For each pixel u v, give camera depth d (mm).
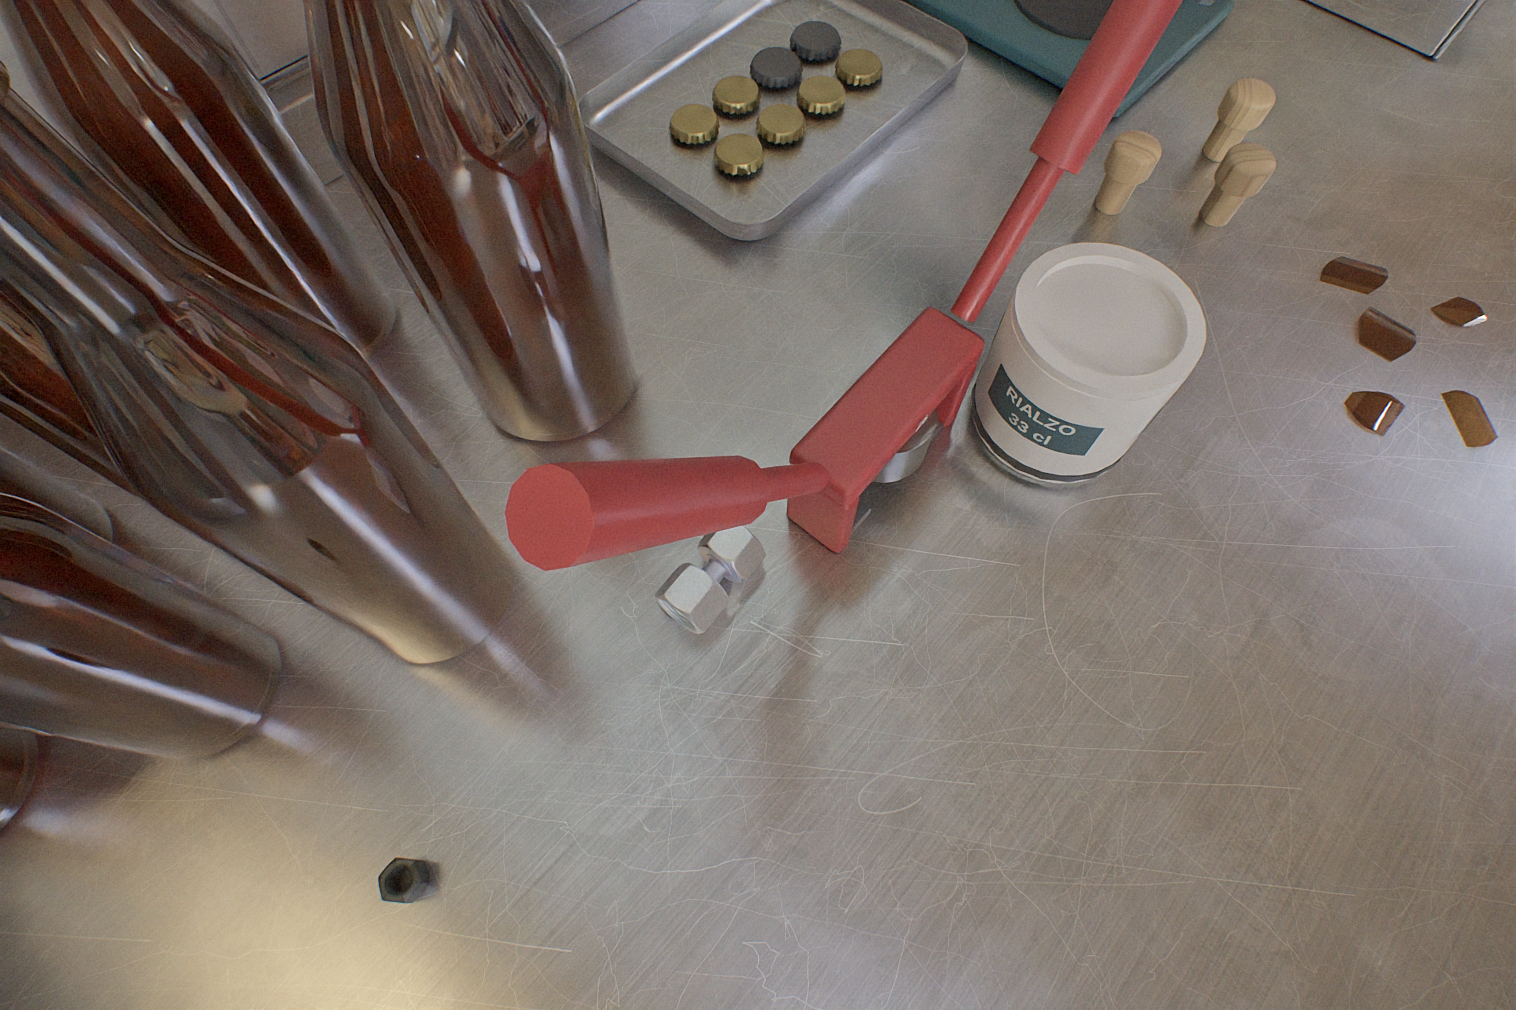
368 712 326
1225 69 528
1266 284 443
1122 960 292
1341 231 463
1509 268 452
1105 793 318
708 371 408
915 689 335
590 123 484
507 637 342
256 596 348
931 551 365
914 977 288
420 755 319
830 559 362
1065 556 365
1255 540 371
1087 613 352
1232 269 447
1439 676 343
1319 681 341
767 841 307
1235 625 351
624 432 390
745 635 345
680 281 435
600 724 326
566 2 506
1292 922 298
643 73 499
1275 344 424
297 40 421
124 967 284
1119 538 370
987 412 377
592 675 335
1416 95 520
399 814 309
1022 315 330
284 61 423
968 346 339
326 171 456
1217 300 437
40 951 286
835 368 410
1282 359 419
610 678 335
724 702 331
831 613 350
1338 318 433
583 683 334
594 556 165
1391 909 301
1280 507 379
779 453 387
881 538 367
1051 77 512
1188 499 380
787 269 440
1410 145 498
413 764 317
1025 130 497
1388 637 350
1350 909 301
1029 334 325
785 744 324
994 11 531
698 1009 282
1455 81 527
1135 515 375
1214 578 361
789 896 299
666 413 396
